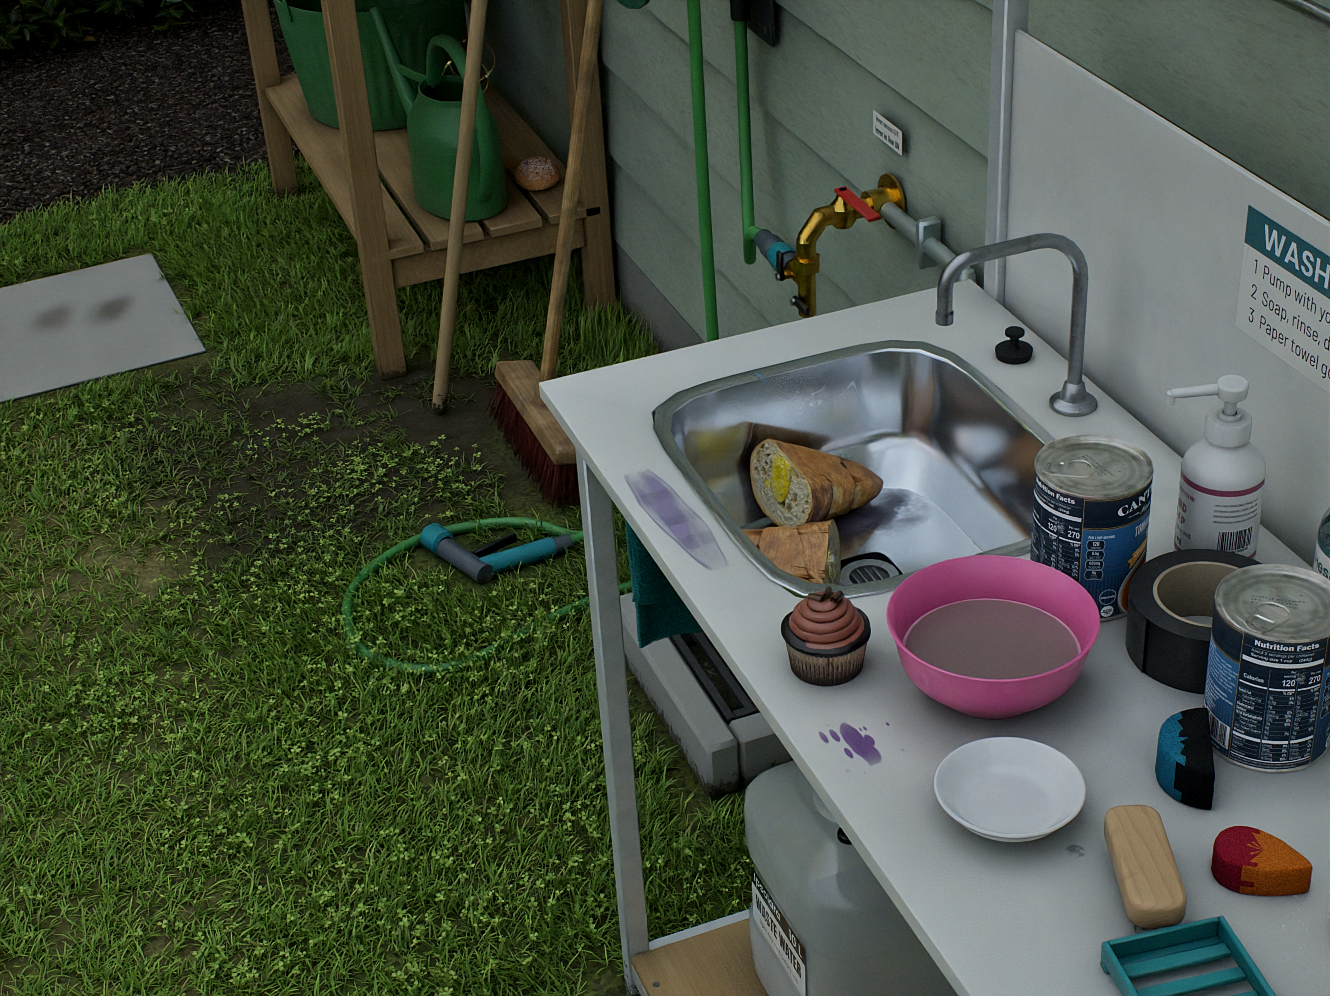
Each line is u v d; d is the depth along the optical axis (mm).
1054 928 1292
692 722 2605
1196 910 1298
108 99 4734
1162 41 1857
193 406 3521
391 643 2920
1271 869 1292
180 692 2852
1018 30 1850
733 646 1554
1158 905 1257
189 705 2825
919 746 1445
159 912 2490
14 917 2480
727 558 1652
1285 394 1594
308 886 2501
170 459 3371
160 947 2440
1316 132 1679
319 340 3649
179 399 3544
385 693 2788
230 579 3077
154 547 3161
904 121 2412
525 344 3613
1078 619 1483
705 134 2686
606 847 2542
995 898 1317
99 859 2569
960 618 1511
